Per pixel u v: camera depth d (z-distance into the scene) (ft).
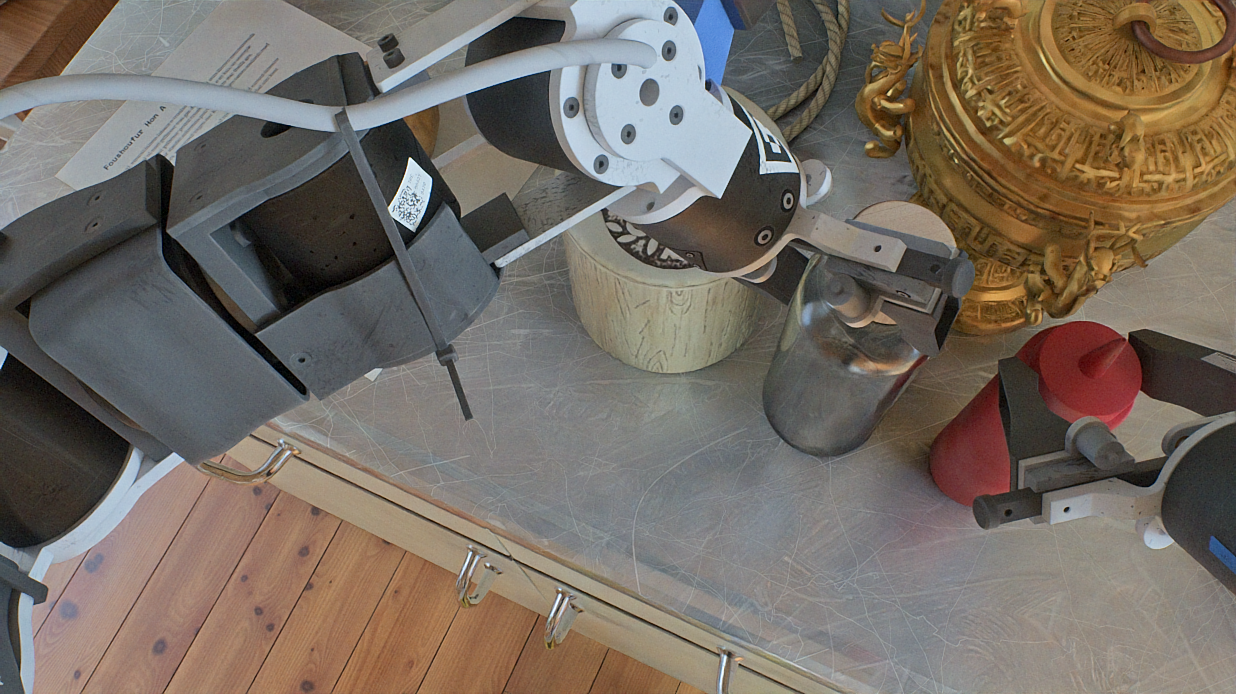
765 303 2.086
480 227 1.046
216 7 2.429
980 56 1.463
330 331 0.950
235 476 2.300
